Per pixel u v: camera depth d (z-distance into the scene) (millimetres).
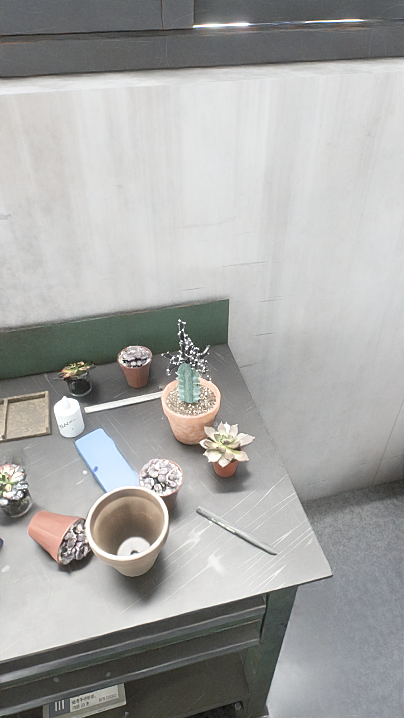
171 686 1110
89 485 820
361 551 1564
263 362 1213
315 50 894
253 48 867
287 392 1308
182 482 823
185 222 921
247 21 878
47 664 665
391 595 1458
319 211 975
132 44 820
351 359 1285
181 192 881
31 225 854
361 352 1277
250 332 1138
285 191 929
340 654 1337
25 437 896
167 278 990
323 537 1602
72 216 861
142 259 949
